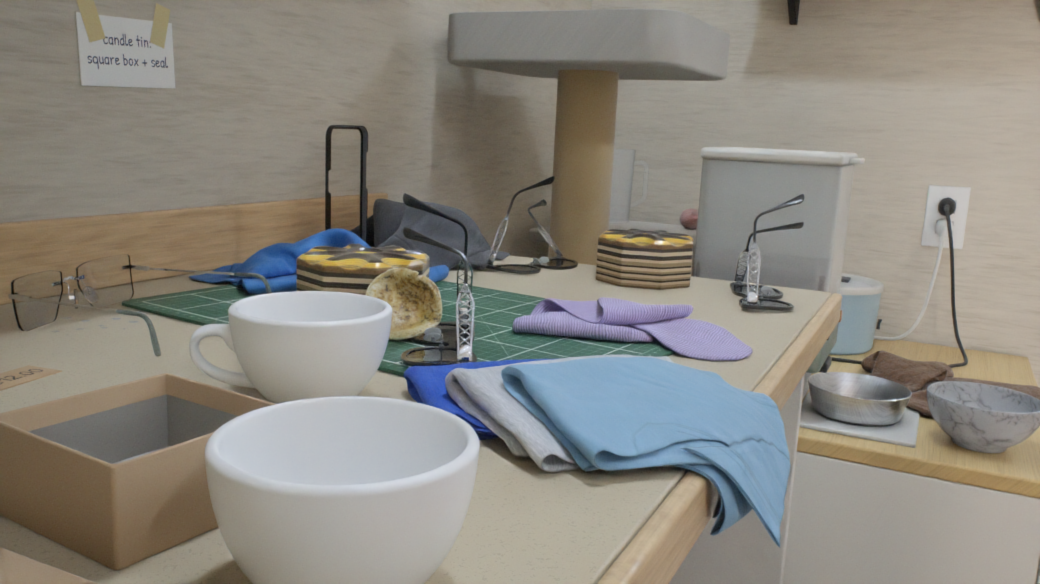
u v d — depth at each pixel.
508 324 0.758
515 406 0.484
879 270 1.711
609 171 1.358
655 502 0.415
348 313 0.581
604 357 0.546
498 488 0.422
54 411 0.393
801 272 1.113
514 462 0.456
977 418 1.050
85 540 0.339
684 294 0.955
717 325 0.750
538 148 1.732
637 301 0.903
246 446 0.336
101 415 0.413
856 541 1.104
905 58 1.638
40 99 0.782
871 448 1.084
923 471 1.057
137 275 0.882
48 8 0.779
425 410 0.357
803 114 1.731
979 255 1.631
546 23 1.204
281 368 0.501
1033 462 1.062
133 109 0.871
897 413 1.146
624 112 1.892
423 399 0.521
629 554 0.362
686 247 0.984
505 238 1.649
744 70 1.769
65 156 0.811
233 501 0.285
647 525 0.390
